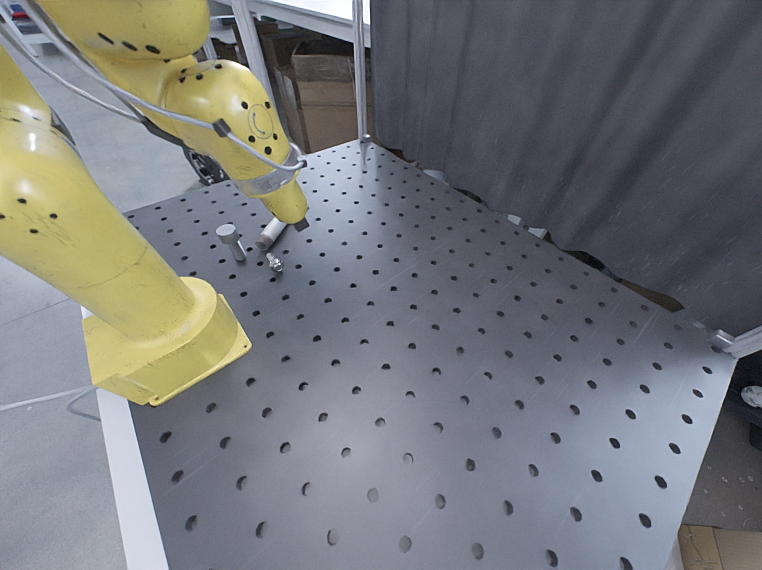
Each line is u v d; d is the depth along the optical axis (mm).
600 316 444
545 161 509
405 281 479
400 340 405
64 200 196
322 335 406
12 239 188
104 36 184
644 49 357
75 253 214
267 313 428
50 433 926
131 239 249
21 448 896
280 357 382
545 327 427
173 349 305
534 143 500
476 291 469
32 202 183
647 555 264
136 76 231
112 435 318
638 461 315
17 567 726
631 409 351
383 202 631
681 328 435
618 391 366
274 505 280
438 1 497
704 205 376
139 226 552
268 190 298
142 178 1957
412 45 591
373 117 826
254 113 245
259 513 276
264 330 409
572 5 369
